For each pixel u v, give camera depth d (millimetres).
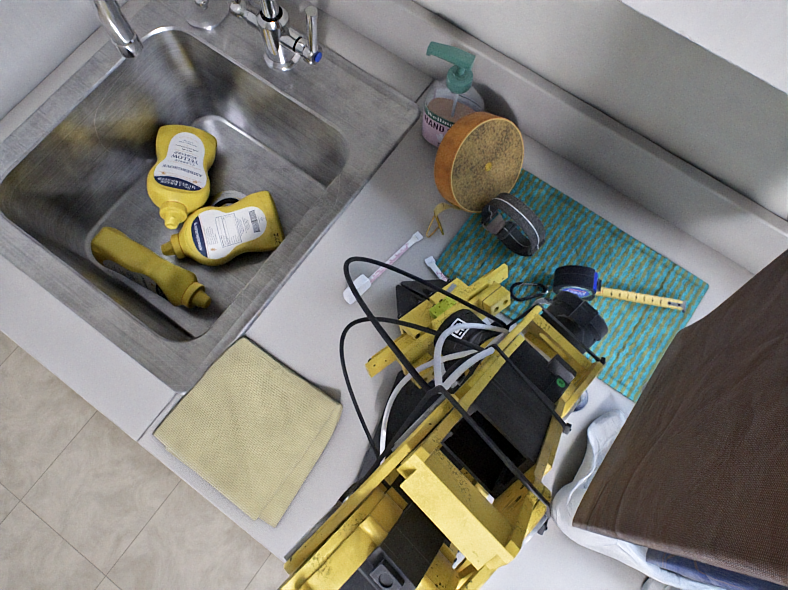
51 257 737
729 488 272
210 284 939
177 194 886
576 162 779
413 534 293
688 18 175
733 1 162
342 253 745
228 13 852
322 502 656
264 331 714
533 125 771
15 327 712
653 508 329
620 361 704
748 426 291
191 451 664
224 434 669
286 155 990
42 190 837
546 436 381
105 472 1521
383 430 527
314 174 981
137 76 866
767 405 287
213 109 1014
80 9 807
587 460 640
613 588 634
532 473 328
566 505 626
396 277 736
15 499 1499
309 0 855
